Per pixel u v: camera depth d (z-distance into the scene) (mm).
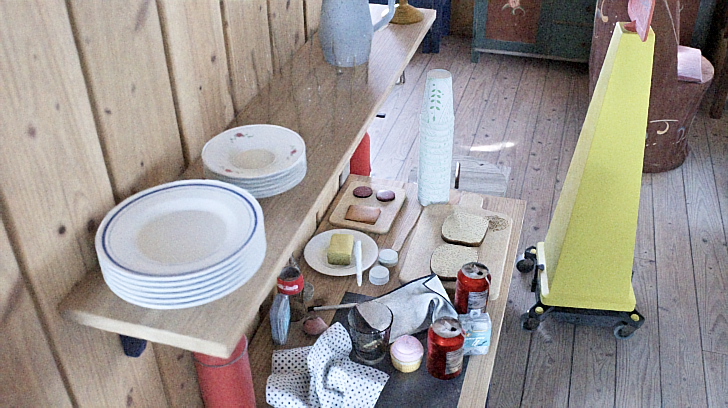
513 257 1581
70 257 809
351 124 1133
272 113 1167
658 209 3060
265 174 922
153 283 752
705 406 2197
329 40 1278
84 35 771
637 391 2251
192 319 777
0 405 733
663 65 2971
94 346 882
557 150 3471
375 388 1211
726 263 2759
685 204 3088
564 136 3582
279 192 942
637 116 2072
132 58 864
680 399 2221
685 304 2574
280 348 1365
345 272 1522
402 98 3943
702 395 2232
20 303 743
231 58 1120
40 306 775
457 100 3917
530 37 4131
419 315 1417
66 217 791
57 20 728
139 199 869
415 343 1294
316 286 1510
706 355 2370
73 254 814
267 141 1006
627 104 2058
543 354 2387
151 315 783
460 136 3592
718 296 2606
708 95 3945
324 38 1284
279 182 941
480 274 1417
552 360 2364
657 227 2955
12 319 731
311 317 1378
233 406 1128
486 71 4222
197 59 1016
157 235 830
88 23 774
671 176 3272
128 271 757
